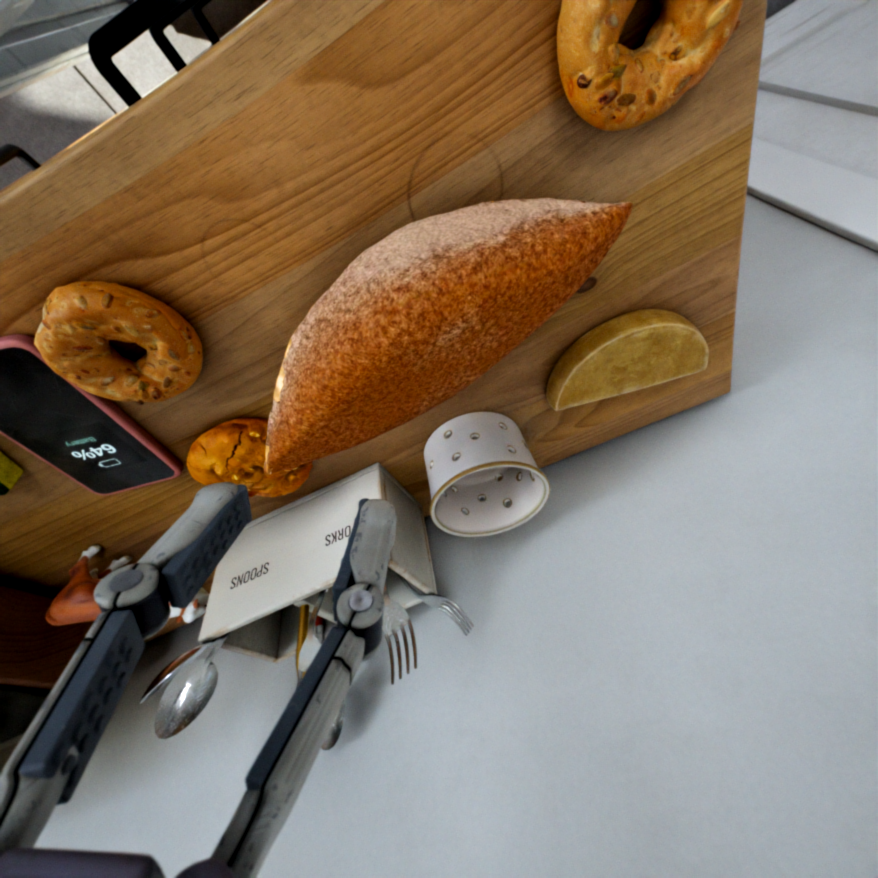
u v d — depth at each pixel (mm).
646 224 327
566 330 380
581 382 387
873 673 333
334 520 436
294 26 228
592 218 265
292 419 282
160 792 519
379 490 433
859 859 293
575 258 263
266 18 225
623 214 270
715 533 419
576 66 237
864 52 740
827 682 339
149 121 244
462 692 433
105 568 506
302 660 365
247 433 378
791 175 634
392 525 139
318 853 416
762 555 396
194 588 125
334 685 99
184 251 287
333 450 318
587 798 355
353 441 318
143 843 495
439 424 435
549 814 360
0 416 340
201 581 130
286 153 260
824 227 571
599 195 306
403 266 253
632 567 431
